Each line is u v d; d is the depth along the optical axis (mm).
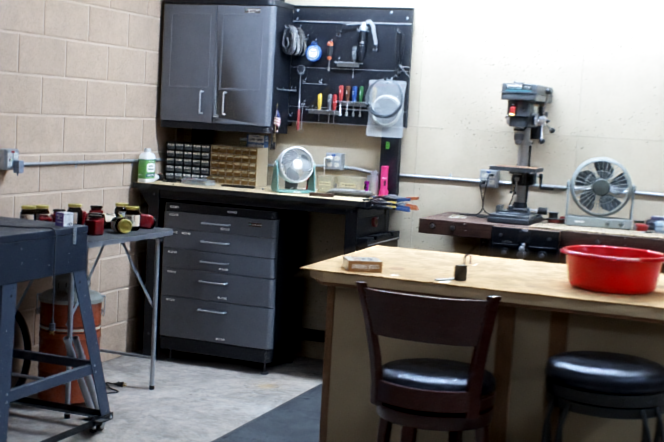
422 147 6718
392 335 3796
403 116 6665
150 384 6063
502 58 6507
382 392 3853
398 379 3852
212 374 6491
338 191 6495
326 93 6833
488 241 6013
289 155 6508
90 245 5291
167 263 6701
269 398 6021
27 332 5836
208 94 6800
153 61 6877
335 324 4430
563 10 6362
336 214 6947
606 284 4075
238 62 6713
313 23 6834
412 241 6779
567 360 3737
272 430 5388
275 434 5324
